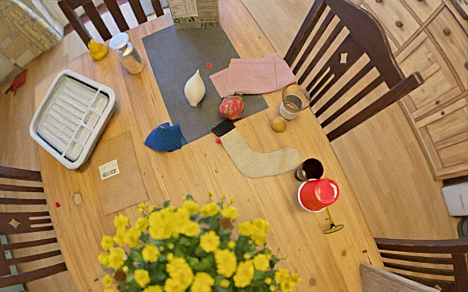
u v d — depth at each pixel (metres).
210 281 0.277
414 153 1.540
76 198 0.663
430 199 1.456
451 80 1.039
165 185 0.688
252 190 0.694
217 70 0.784
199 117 0.741
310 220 0.677
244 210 0.679
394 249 0.652
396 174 1.496
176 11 0.725
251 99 0.761
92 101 0.670
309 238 0.664
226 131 0.730
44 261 1.239
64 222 0.640
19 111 1.517
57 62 1.639
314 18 0.659
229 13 0.854
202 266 0.343
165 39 0.813
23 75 1.606
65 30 1.728
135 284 0.334
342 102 1.610
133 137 0.720
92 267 0.611
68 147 0.632
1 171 0.482
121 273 0.284
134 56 0.693
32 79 1.597
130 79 0.770
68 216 0.646
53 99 0.700
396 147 1.545
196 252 0.379
